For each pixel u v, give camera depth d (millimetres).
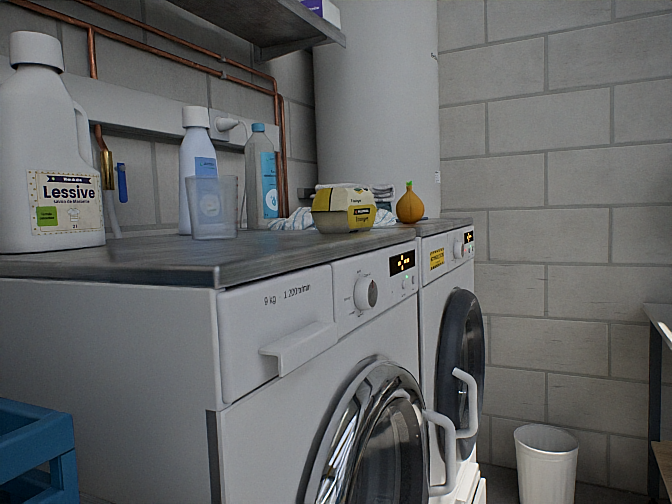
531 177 1904
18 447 274
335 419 580
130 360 458
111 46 1092
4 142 608
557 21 1813
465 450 1157
